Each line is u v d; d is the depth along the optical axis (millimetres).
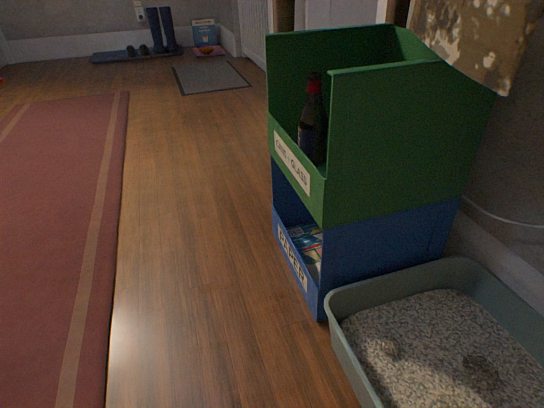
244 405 600
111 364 669
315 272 820
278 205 916
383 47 759
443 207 647
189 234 978
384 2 843
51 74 2449
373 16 1710
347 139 492
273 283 822
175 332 722
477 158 693
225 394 616
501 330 649
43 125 1664
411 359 608
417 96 490
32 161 1362
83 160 1355
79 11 2733
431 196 619
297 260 772
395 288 693
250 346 691
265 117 1671
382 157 533
